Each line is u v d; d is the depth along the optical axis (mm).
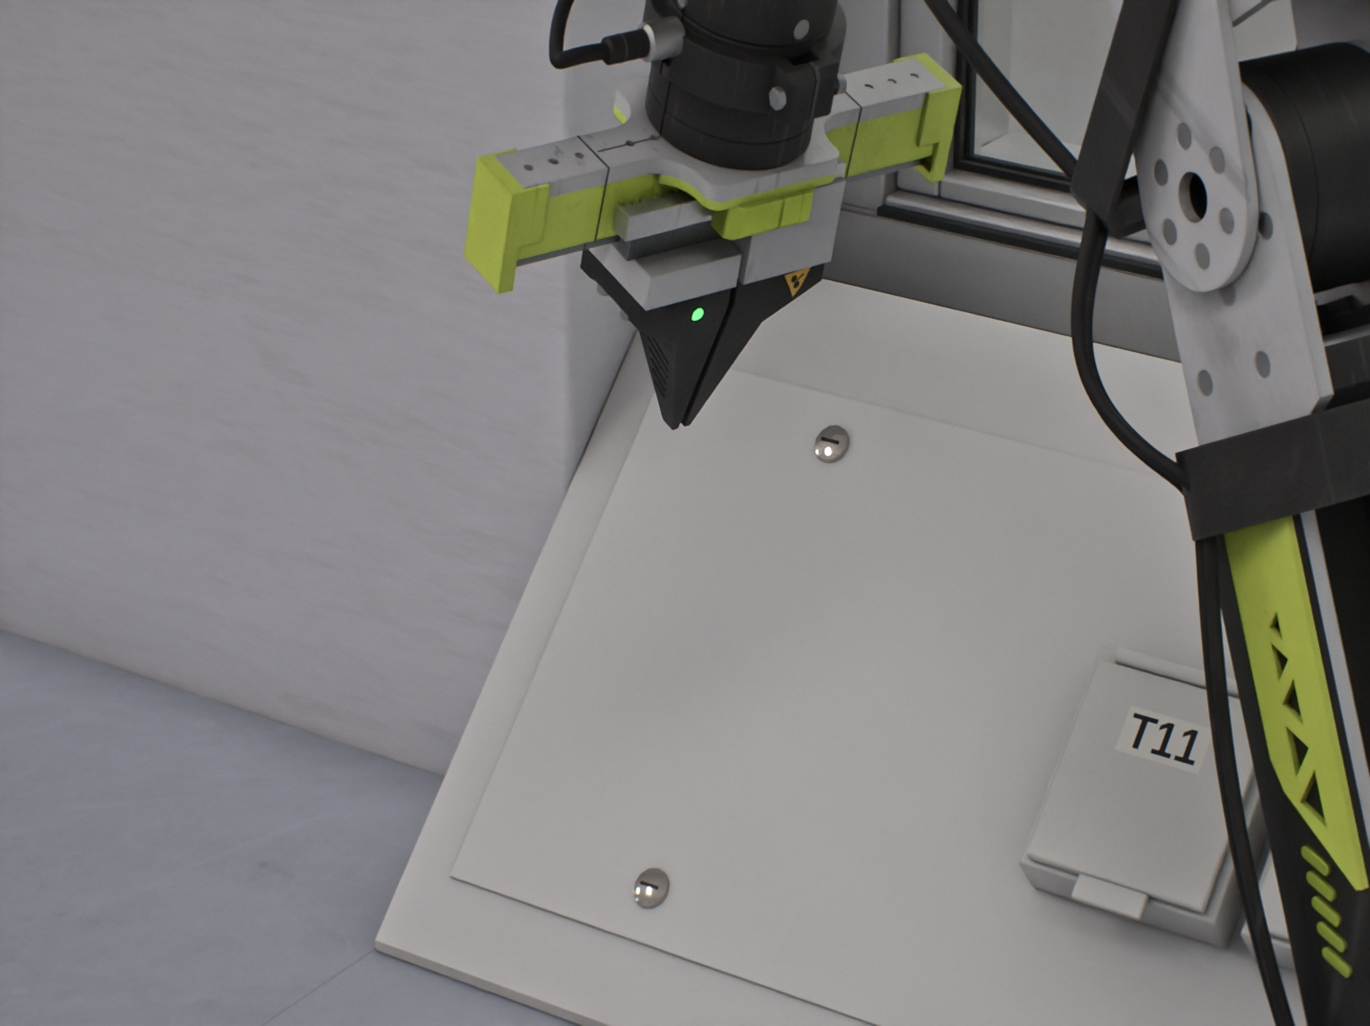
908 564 1534
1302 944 1070
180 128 1692
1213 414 1071
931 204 1685
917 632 1518
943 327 1605
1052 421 1540
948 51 1677
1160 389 1544
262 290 1688
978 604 1513
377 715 1711
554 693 1571
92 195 1731
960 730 1492
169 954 1551
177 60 1683
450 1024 1504
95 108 1717
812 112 1264
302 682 1731
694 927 1498
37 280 1763
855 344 1593
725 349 1337
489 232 1258
